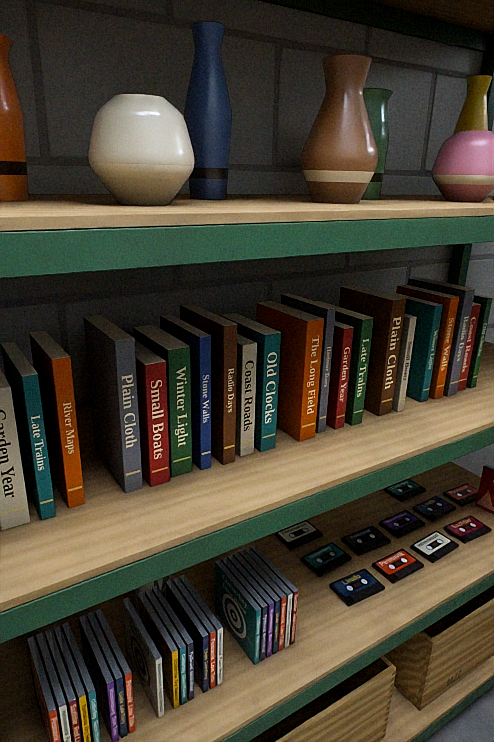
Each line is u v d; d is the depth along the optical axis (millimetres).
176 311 1048
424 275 1423
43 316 911
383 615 1041
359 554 1201
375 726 1169
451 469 1572
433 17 1141
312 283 1218
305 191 1127
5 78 594
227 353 737
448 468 1577
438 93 1246
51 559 596
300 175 1108
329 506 777
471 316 1042
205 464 783
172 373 708
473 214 752
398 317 917
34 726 818
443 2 1043
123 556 604
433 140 1284
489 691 1460
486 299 1048
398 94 1183
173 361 703
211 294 1079
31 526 651
